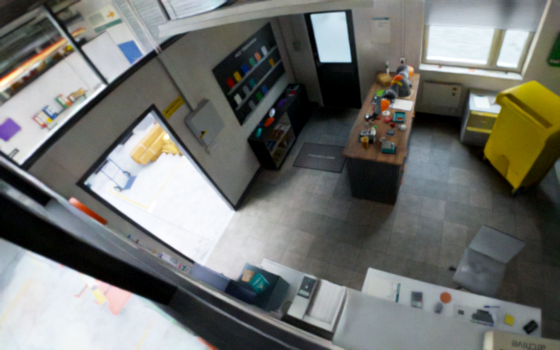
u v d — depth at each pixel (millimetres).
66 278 3815
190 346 2798
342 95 4850
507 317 1767
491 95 3472
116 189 4907
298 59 4504
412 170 3802
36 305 3550
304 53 4353
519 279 2519
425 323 1101
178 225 4065
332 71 4492
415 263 2946
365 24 3536
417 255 3001
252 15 1239
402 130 3073
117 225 2212
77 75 5203
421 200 3457
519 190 3018
